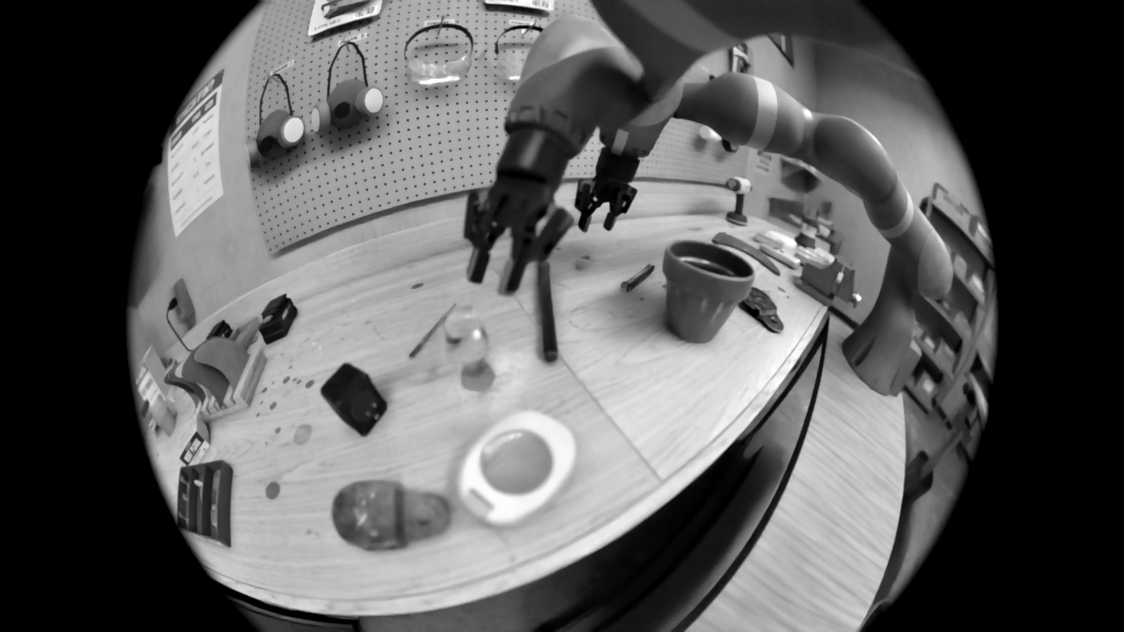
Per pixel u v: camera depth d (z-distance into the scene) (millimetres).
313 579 85
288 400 260
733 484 796
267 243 378
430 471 225
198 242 200
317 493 169
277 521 115
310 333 396
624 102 245
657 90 195
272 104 203
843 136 182
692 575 484
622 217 919
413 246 626
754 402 287
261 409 230
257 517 100
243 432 183
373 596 102
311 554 108
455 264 618
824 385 397
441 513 182
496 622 498
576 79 205
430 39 343
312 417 249
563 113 219
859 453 243
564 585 646
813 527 184
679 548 633
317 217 444
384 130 433
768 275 601
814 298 508
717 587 179
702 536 603
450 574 143
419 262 640
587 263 585
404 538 151
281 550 89
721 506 717
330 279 534
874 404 314
